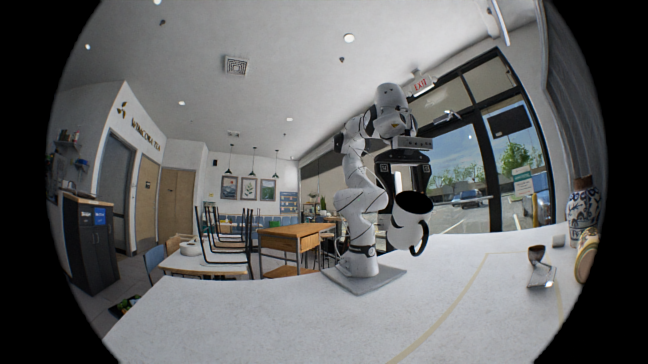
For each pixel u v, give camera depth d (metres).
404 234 0.301
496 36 0.756
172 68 1.310
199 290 0.369
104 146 0.852
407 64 1.703
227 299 0.369
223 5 0.816
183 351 0.100
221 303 0.337
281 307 0.381
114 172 1.428
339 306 0.396
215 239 1.777
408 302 0.360
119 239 1.253
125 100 1.158
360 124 0.661
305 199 5.108
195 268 0.784
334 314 0.353
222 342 0.179
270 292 0.471
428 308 0.300
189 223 3.172
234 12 0.933
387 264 0.730
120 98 1.013
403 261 0.735
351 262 0.612
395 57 1.620
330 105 2.707
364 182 0.732
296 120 3.164
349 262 0.634
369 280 0.544
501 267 0.328
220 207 4.291
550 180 0.511
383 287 0.492
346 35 1.366
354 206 0.653
